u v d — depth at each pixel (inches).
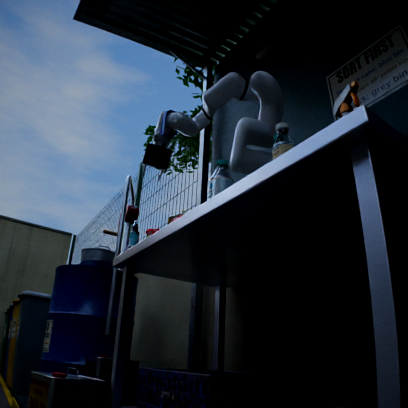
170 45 96.38
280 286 57.94
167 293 92.12
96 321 78.17
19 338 103.93
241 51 92.99
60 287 82.24
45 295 111.77
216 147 90.49
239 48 94.52
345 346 44.07
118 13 87.38
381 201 21.00
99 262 90.40
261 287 61.90
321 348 47.29
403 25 48.03
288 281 56.70
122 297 54.31
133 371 68.55
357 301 44.63
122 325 52.54
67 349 74.52
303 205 32.67
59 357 74.02
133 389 67.17
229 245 44.27
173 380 41.81
